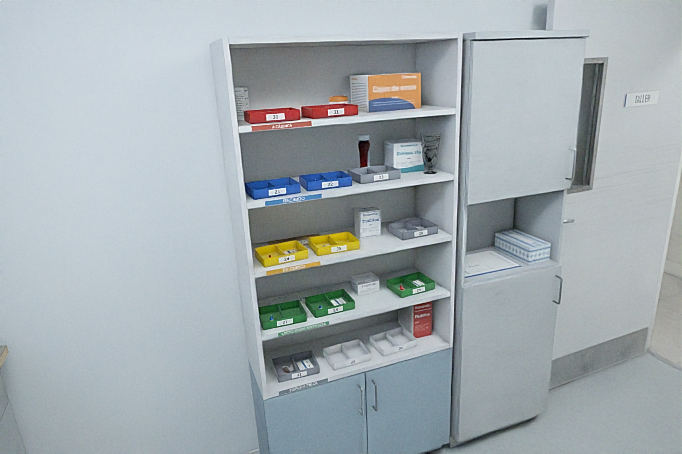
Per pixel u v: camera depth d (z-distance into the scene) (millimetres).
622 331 2848
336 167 1991
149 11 1601
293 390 1862
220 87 1606
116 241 1764
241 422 2177
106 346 1857
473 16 2044
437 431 2217
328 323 1837
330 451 2014
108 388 1906
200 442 2127
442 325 2126
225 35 1707
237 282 1983
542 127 1926
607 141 2364
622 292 2745
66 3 1513
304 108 1690
